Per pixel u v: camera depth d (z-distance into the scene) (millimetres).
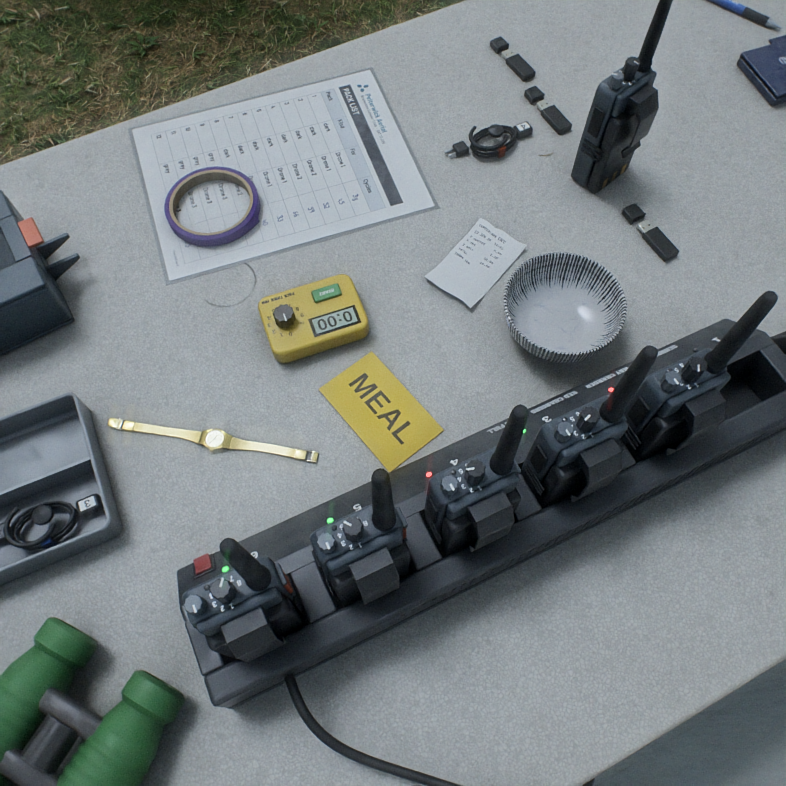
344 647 495
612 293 621
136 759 461
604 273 621
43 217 707
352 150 741
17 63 1874
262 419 608
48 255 668
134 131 756
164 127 758
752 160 729
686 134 746
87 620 536
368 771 490
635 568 549
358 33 1911
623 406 436
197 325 650
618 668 517
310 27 1909
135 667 521
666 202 707
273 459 592
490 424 603
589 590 542
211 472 587
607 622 532
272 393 618
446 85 782
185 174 728
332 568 419
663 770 822
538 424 551
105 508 544
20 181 728
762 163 727
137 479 585
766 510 568
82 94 1821
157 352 638
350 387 619
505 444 401
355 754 473
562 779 487
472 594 542
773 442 593
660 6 569
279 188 719
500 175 724
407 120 759
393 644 526
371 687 514
